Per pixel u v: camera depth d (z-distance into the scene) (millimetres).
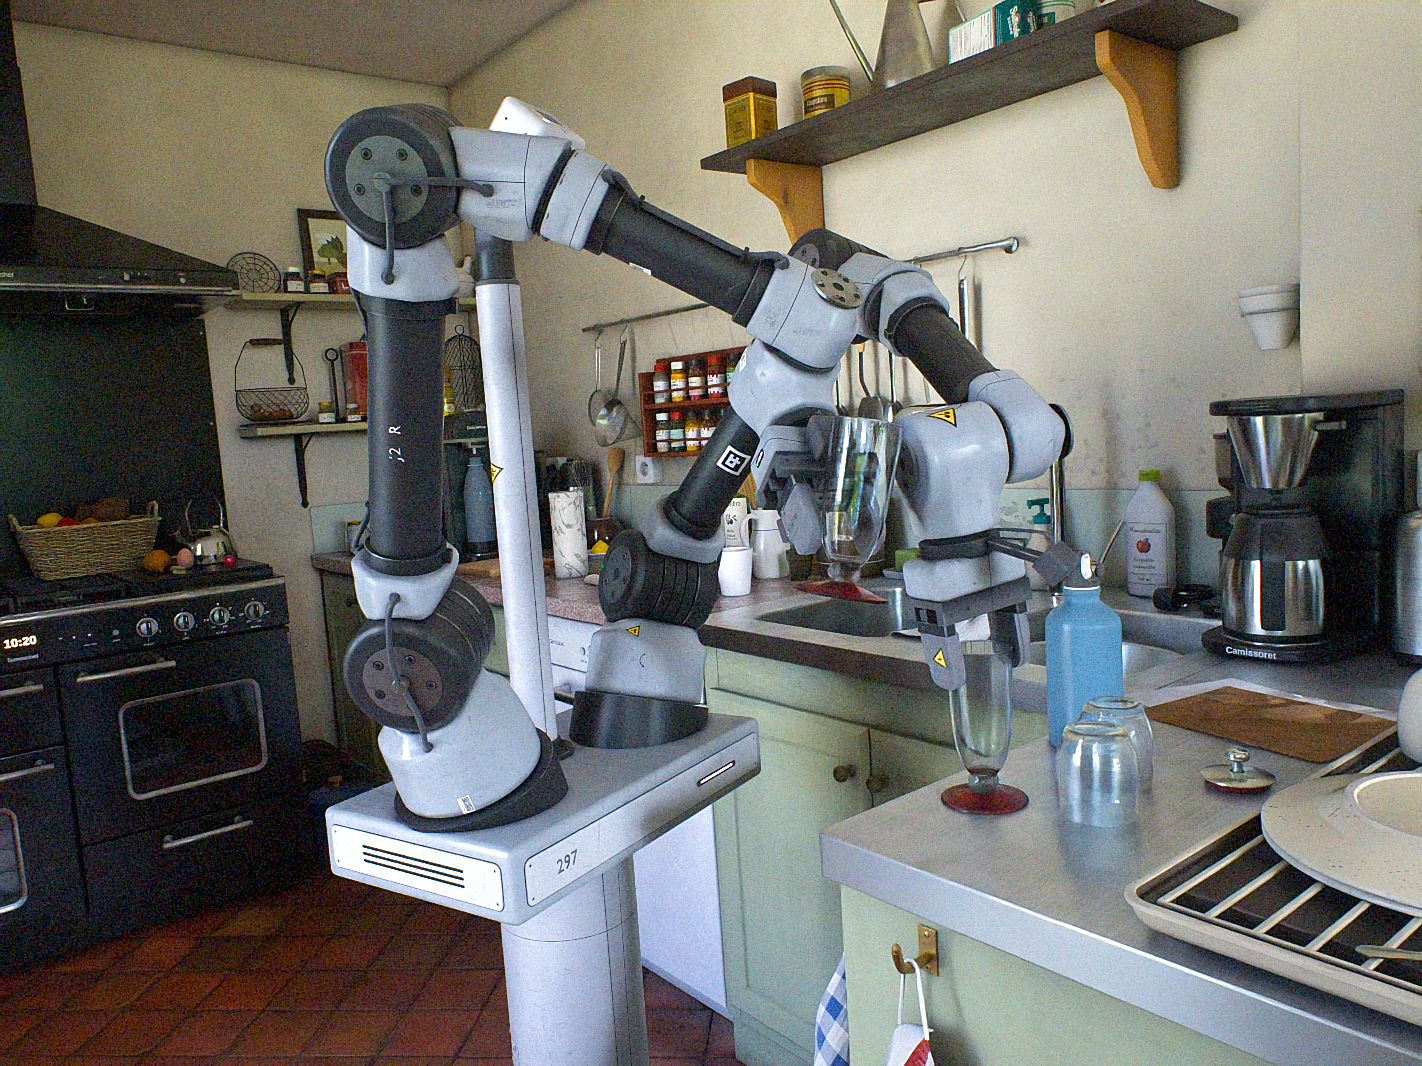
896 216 2209
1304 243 1476
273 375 3365
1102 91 1824
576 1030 1231
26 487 2952
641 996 1300
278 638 2804
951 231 2105
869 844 854
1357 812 717
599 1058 1241
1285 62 1593
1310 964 586
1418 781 768
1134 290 1822
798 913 1766
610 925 1240
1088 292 1890
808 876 1735
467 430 2862
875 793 1581
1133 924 697
